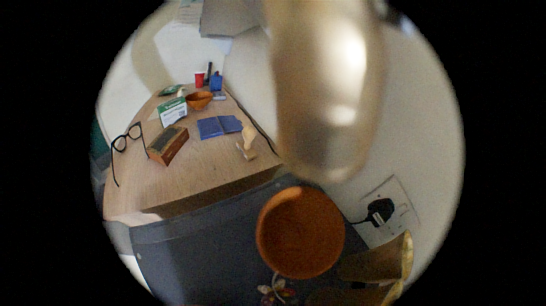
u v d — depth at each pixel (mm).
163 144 153
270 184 190
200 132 244
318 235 126
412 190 71
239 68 414
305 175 64
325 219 137
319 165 54
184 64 424
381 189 117
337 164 50
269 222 123
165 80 394
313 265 80
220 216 124
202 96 358
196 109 329
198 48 398
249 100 398
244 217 136
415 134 63
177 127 199
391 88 77
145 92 302
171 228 77
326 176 57
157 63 240
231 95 514
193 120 285
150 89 329
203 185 171
